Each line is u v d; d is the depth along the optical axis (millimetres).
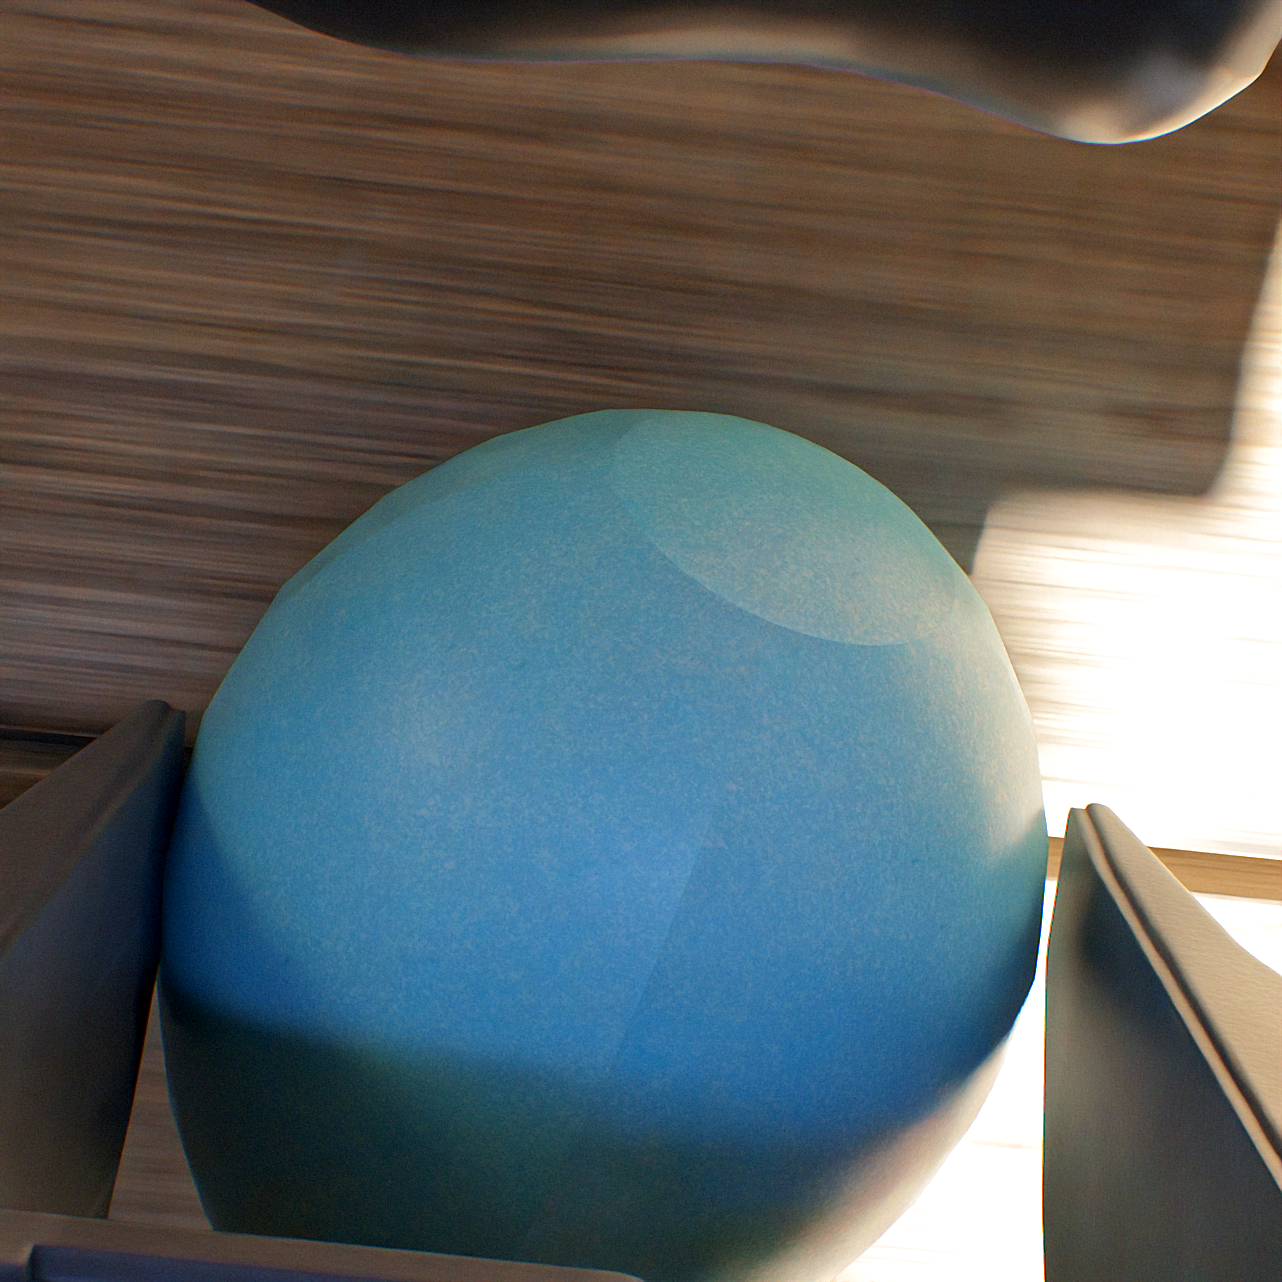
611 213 215
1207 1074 167
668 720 181
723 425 197
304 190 214
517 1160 186
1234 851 246
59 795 185
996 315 220
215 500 228
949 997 191
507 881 181
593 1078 183
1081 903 201
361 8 70
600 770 180
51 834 179
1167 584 232
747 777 181
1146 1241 177
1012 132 212
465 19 70
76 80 210
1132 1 67
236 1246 132
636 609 183
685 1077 183
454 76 210
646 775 180
